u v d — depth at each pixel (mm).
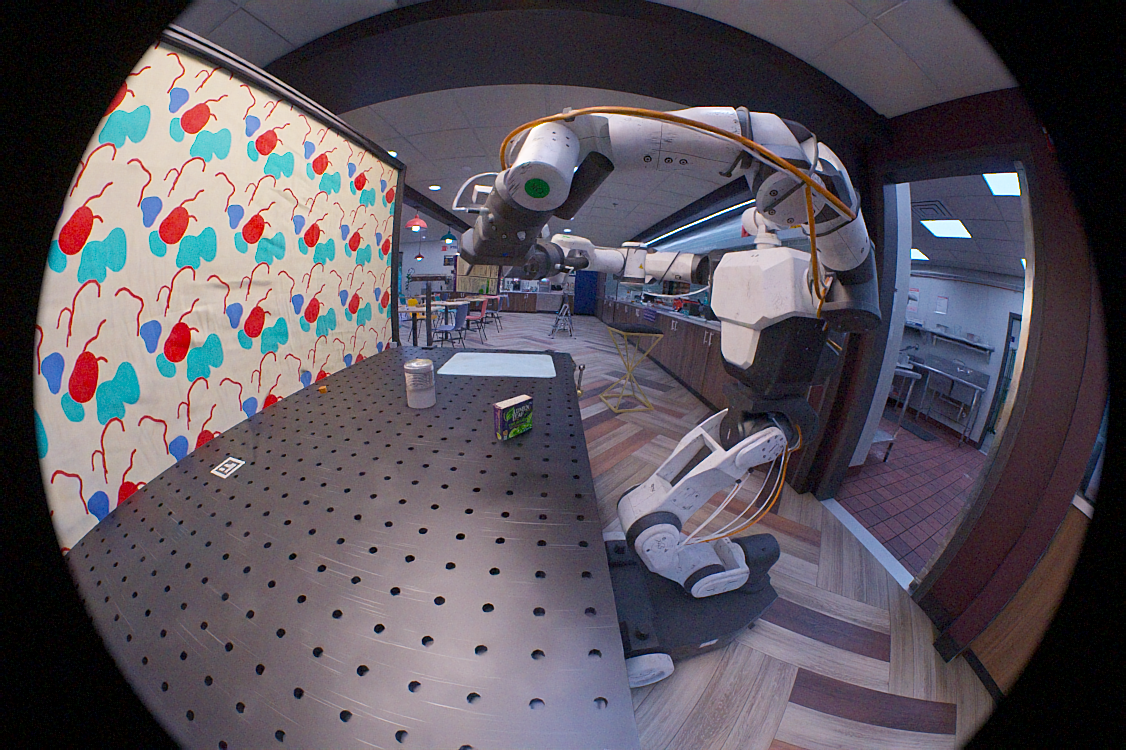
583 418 2619
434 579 267
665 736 436
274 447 422
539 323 8862
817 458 1481
